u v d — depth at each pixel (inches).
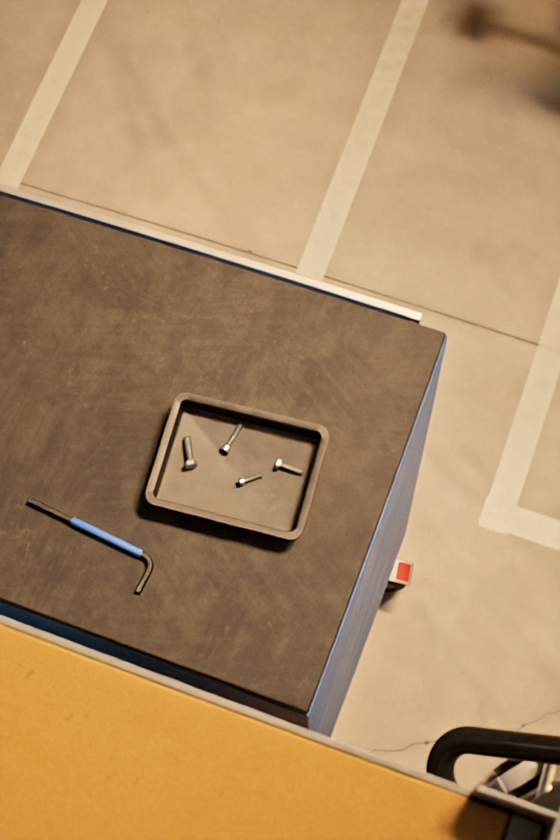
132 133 111.07
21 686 27.62
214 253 68.39
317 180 108.03
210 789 26.63
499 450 100.21
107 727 27.20
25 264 67.33
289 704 59.90
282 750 26.69
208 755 26.82
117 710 27.27
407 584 94.09
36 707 27.47
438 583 97.96
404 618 97.53
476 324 103.16
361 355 64.06
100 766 27.00
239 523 61.42
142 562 62.43
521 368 101.79
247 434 63.43
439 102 108.85
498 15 110.58
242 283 65.76
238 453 63.22
